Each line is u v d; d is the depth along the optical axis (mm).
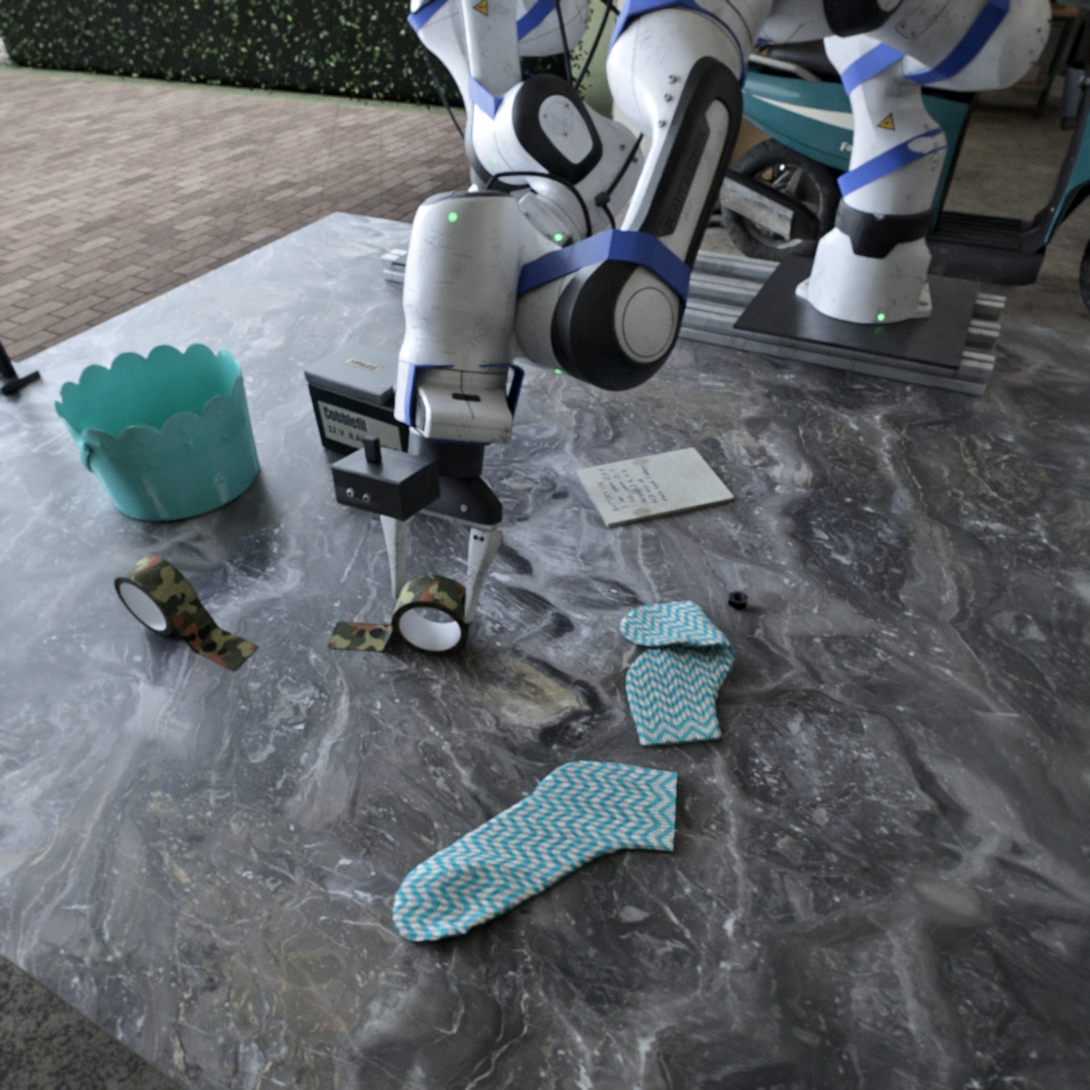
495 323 600
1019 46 848
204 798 605
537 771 617
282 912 537
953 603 746
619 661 701
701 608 748
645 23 615
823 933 519
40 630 745
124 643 730
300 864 563
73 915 538
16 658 719
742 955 509
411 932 520
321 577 793
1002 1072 457
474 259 576
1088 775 604
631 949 514
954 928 519
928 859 556
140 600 741
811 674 685
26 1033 1139
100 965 513
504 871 546
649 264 559
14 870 564
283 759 630
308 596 772
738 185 2848
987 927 519
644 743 629
